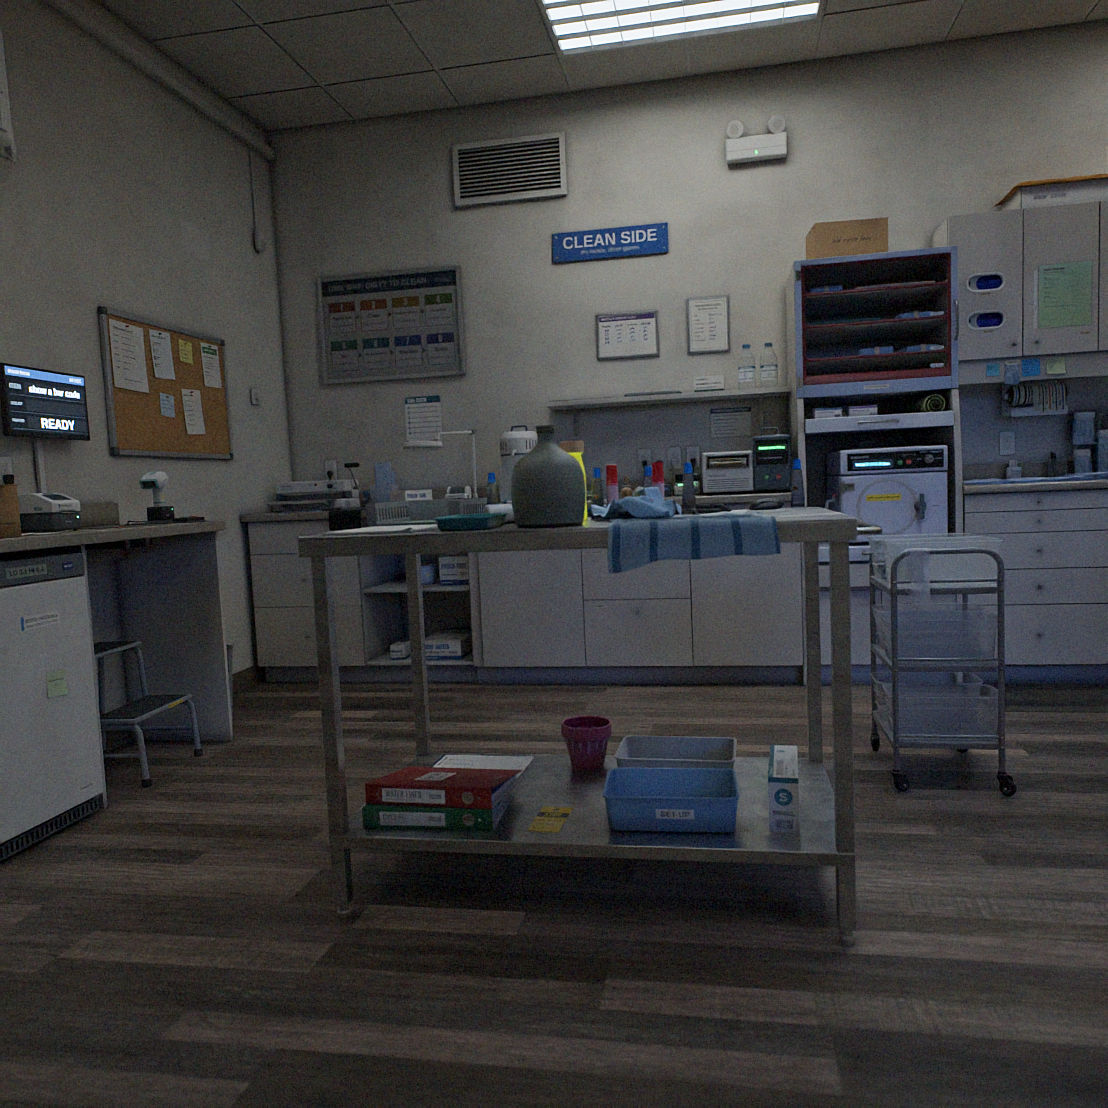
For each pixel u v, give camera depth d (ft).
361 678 15.318
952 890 6.835
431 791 6.811
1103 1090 4.617
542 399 15.982
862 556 13.114
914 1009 5.357
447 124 15.861
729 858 6.197
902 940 6.141
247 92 14.869
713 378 14.842
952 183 14.417
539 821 6.834
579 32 13.338
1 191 10.354
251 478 15.571
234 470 15.040
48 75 11.147
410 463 16.554
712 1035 5.186
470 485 16.376
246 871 7.755
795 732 11.179
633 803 6.523
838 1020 5.279
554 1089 4.786
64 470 11.183
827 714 11.950
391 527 7.035
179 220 13.729
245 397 15.457
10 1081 5.083
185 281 13.830
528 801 7.301
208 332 14.404
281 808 9.280
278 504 15.411
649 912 6.686
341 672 15.378
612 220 15.471
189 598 11.886
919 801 8.684
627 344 15.576
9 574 8.262
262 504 15.915
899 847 7.648
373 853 8.010
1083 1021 5.184
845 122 14.634
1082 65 13.930
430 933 6.519
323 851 8.109
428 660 14.986
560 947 6.239
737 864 7.446
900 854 7.508
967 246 13.449
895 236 14.645
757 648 13.637
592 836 6.519
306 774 10.374
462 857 7.834
